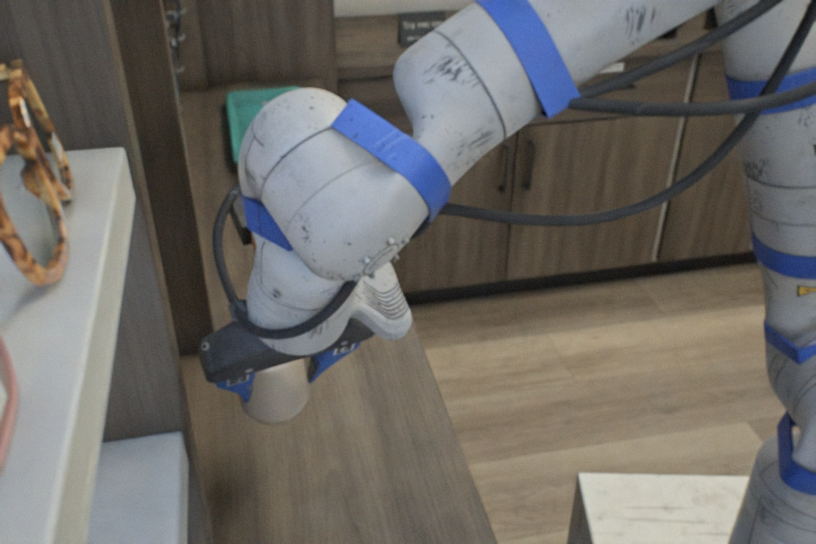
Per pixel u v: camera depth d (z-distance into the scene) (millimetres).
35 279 320
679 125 2258
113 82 439
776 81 464
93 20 421
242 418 919
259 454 872
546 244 2381
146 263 502
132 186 473
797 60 507
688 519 911
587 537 921
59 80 433
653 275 2638
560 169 2252
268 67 1844
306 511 807
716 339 2353
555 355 2288
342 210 398
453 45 412
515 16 406
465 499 820
